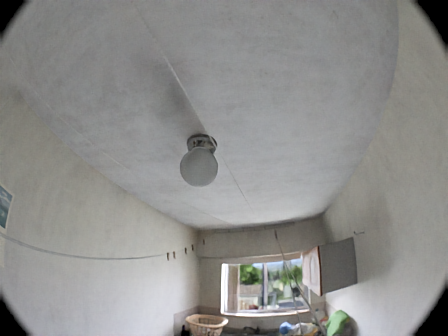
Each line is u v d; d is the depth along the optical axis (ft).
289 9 0.810
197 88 1.571
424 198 0.714
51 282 1.114
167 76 1.436
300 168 2.750
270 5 0.813
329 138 2.065
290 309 4.545
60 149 2.104
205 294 5.831
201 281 6.262
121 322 2.095
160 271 4.234
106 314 1.881
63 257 1.650
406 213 1.069
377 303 1.071
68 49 0.879
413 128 0.866
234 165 2.728
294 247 5.494
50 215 1.672
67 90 1.331
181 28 1.026
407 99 0.843
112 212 3.236
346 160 2.483
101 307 1.882
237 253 6.155
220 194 3.710
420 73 0.436
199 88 1.571
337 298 2.993
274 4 0.798
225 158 2.574
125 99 1.626
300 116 1.802
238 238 6.520
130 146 2.356
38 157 1.576
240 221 5.670
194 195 3.808
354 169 2.726
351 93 1.385
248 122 1.948
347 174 2.899
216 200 4.019
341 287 2.276
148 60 1.262
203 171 1.855
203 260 6.856
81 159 2.623
